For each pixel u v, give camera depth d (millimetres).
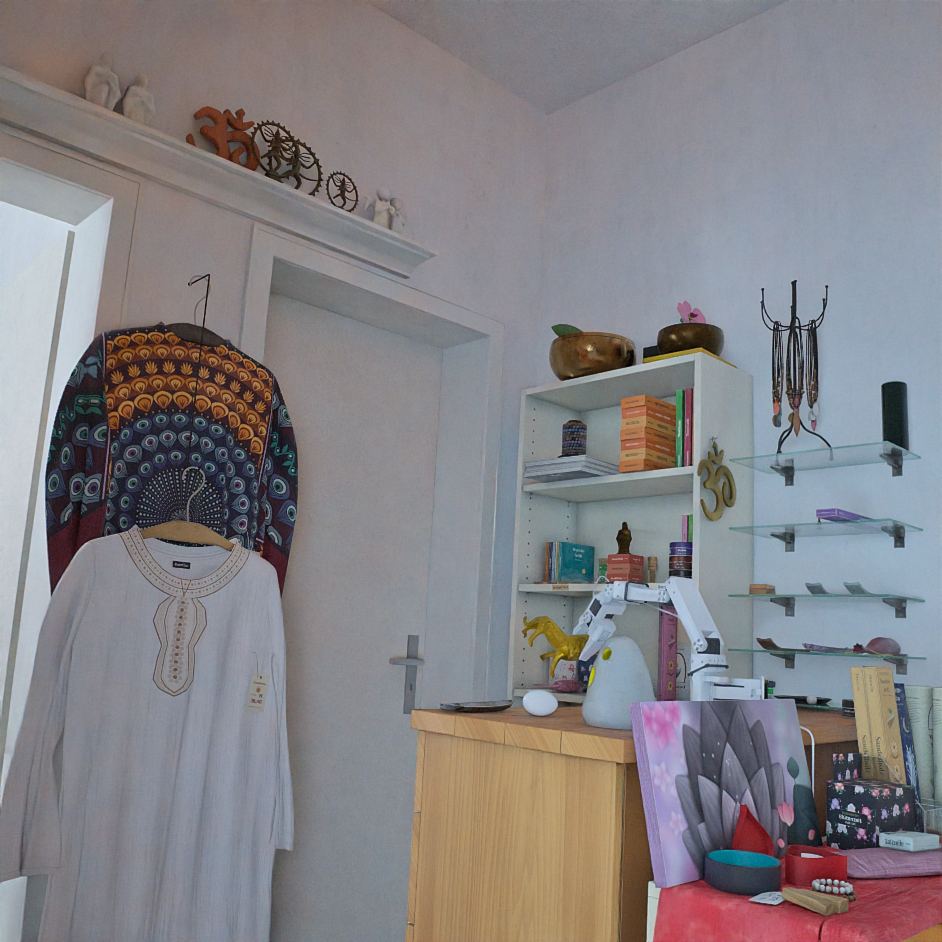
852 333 2189
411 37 2690
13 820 1617
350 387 2677
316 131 2415
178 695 1856
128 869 1762
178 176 2088
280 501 2164
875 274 2169
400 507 2767
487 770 1341
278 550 2146
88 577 1759
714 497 2166
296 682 2460
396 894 2622
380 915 2576
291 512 2175
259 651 2000
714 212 2540
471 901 1321
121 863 1754
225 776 1929
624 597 1654
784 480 2258
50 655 1699
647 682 1332
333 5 2493
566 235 2947
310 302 2584
